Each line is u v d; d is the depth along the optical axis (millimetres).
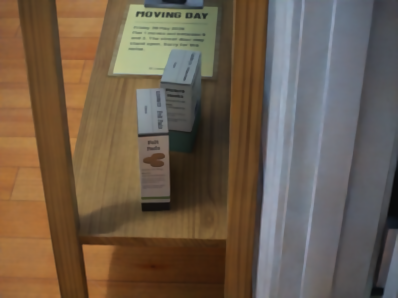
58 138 894
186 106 1072
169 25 1368
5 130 1461
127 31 1353
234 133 885
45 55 828
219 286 1185
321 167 805
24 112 1503
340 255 897
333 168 806
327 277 902
